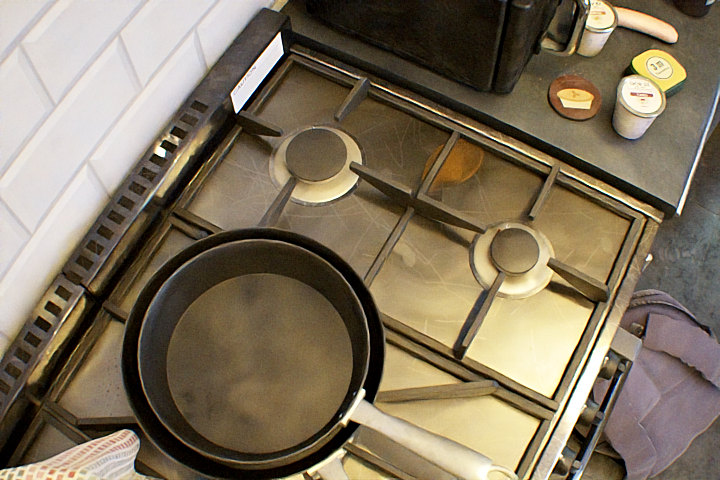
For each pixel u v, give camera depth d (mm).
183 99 950
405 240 934
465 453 705
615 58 1021
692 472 1659
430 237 935
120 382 867
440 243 932
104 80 776
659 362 1498
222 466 778
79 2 672
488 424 842
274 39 988
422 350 865
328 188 960
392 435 731
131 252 908
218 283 859
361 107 1013
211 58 965
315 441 735
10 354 813
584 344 863
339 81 1022
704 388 1585
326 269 820
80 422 805
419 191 946
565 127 973
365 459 789
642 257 909
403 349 873
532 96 994
